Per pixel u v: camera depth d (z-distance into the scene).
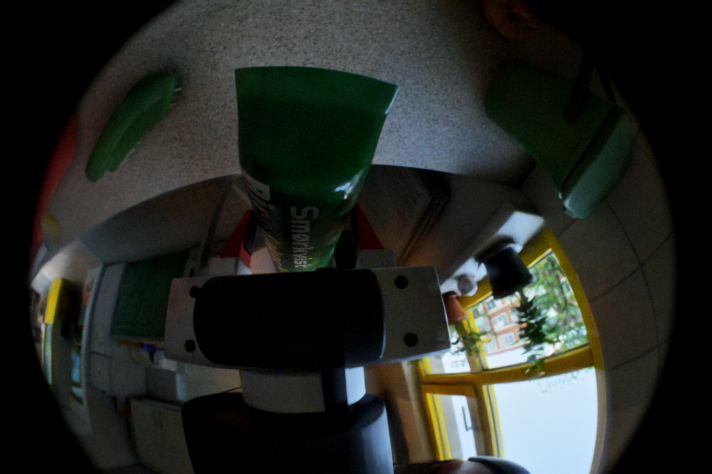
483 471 0.068
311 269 0.159
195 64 0.069
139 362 1.002
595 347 0.179
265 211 0.080
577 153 0.068
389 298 0.081
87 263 0.809
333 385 0.057
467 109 0.176
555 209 0.239
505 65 0.095
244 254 0.107
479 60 0.104
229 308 0.056
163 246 1.253
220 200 0.781
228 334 0.054
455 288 0.591
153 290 1.096
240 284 0.063
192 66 0.069
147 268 1.173
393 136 0.215
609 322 0.125
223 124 0.148
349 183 0.072
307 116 0.059
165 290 1.124
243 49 0.080
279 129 0.058
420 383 1.077
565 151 0.082
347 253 1.743
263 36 0.074
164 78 0.051
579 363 0.215
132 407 0.687
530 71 0.069
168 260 1.255
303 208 0.075
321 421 0.062
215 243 1.394
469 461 0.099
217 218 0.743
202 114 0.125
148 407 0.777
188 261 1.262
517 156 0.244
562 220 0.228
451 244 0.621
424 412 0.980
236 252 0.100
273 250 0.126
